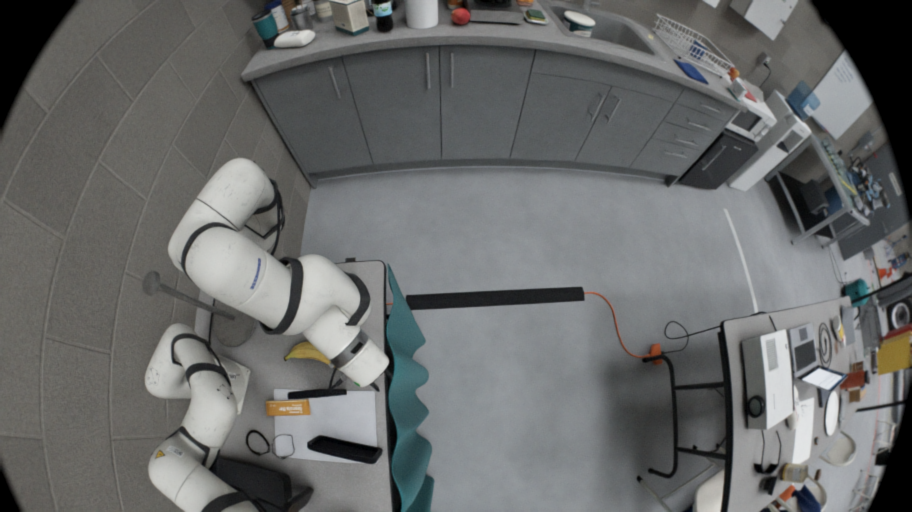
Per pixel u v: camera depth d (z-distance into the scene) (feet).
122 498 1.055
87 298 1.137
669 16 2.894
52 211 0.737
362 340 1.570
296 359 2.254
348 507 1.927
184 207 2.241
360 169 5.478
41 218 0.645
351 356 1.516
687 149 4.283
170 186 1.996
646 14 3.051
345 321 1.494
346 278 1.377
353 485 1.982
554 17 2.940
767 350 1.877
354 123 4.090
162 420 1.788
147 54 1.170
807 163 4.908
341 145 4.521
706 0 1.986
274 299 1.056
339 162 4.927
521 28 2.770
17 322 0.475
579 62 3.013
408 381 2.663
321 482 1.981
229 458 1.999
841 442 1.802
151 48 1.180
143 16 0.870
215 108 2.429
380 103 3.771
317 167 4.967
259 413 2.124
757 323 2.267
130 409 1.445
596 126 4.168
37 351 0.633
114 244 1.400
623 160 4.928
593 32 3.484
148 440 1.557
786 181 5.148
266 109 3.462
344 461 2.028
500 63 3.170
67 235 0.912
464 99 3.799
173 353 1.322
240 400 2.122
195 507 0.802
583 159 5.027
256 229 1.570
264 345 2.284
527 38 2.681
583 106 3.787
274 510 1.877
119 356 1.427
